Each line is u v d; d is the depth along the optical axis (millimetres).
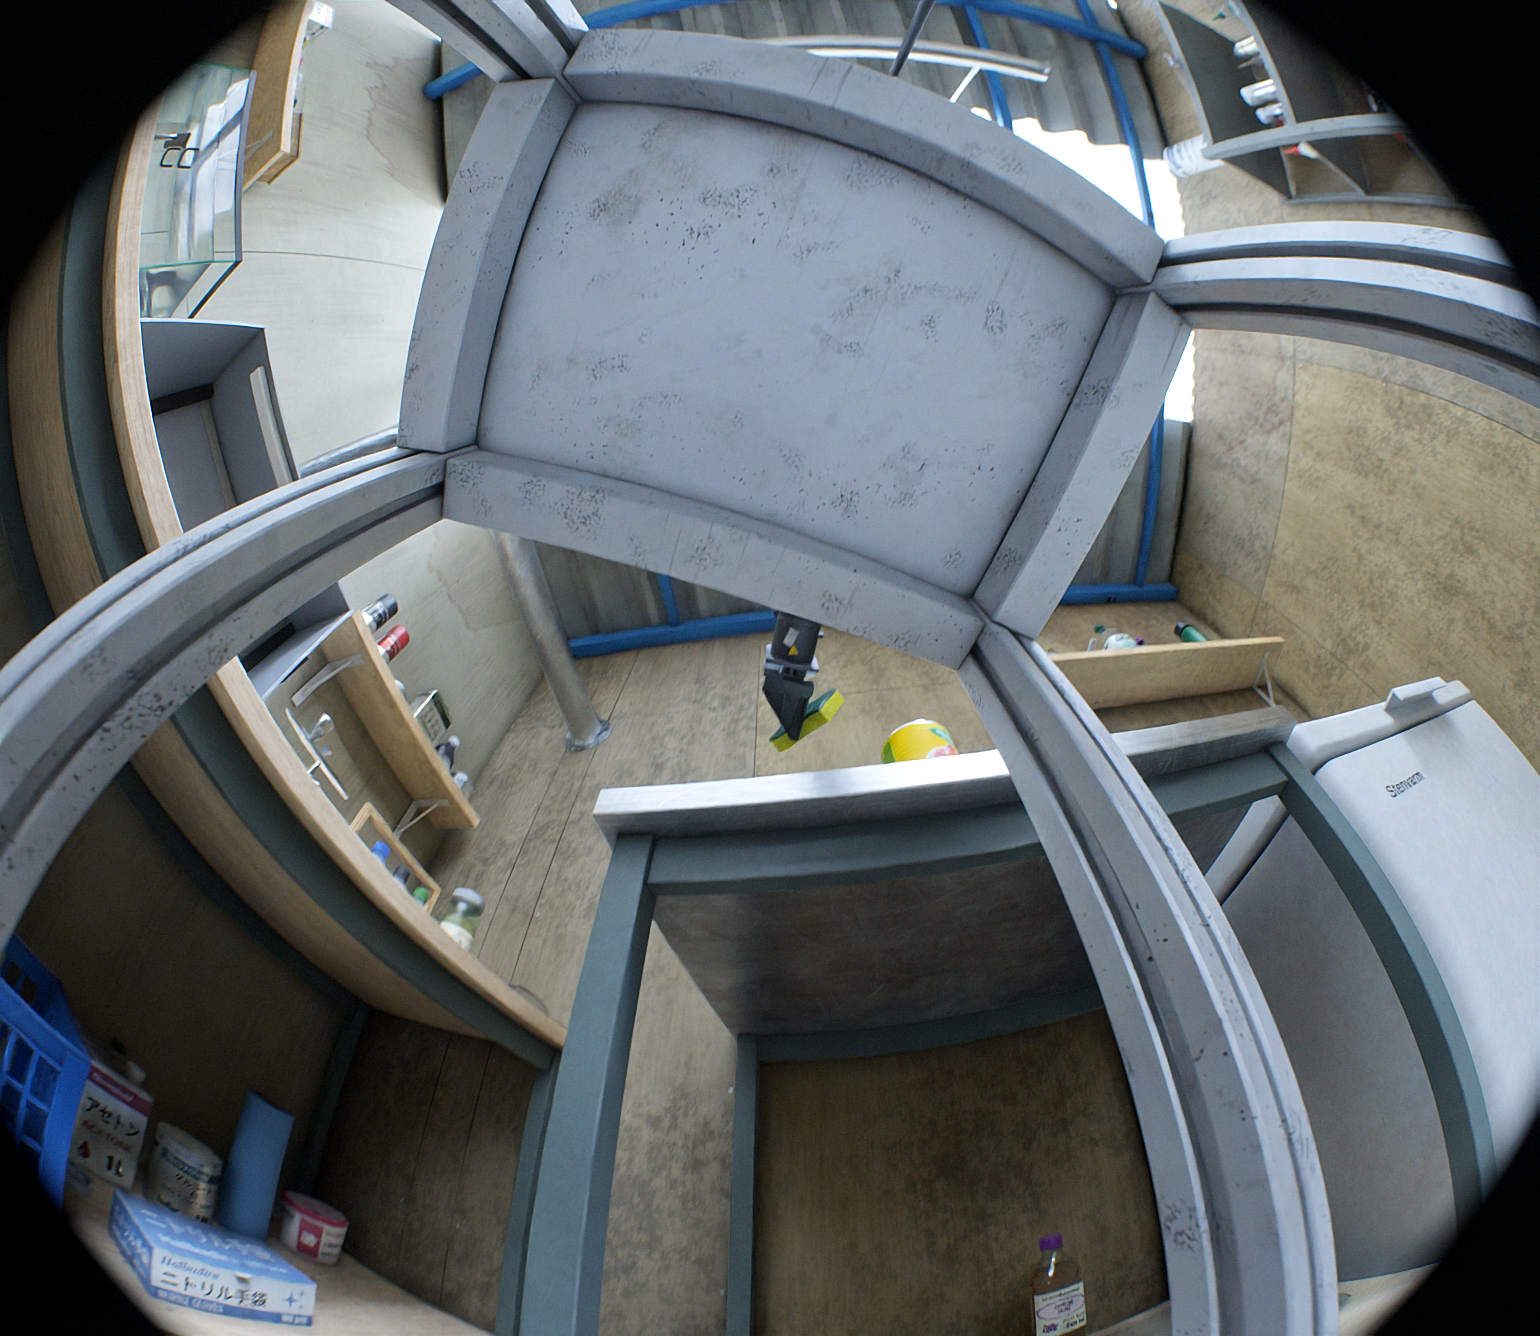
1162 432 1339
